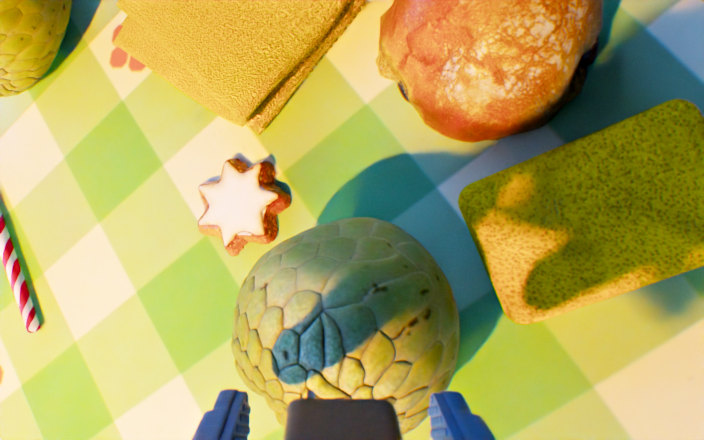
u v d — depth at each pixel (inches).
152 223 15.64
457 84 10.35
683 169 8.93
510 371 11.06
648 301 10.02
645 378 9.90
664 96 10.22
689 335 9.64
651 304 9.99
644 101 10.38
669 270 8.91
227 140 14.80
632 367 10.03
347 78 13.41
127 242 15.97
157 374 15.02
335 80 13.55
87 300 16.43
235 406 8.20
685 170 8.91
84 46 17.63
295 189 13.74
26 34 15.76
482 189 10.50
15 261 17.62
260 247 14.02
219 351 14.23
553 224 9.84
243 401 8.43
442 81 10.62
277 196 13.56
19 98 18.77
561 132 11.07
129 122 16.42
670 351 9.76
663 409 9.70
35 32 15.89
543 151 11.20
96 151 16.90
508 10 9.57
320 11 13.07
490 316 11.36
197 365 14.48
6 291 18.05
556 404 10.58
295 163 13.82
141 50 15.68
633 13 10.60
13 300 17.85
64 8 16.63
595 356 10.36
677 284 9.82
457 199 11.93
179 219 15.23
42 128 18.09
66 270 16.93
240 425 7.92
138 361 15.35
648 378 9.88
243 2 14.13
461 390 11.46
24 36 15.73
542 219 9.94
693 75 10.00
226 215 14.11
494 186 10.40
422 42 10.64
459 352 11.57
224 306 14.31
